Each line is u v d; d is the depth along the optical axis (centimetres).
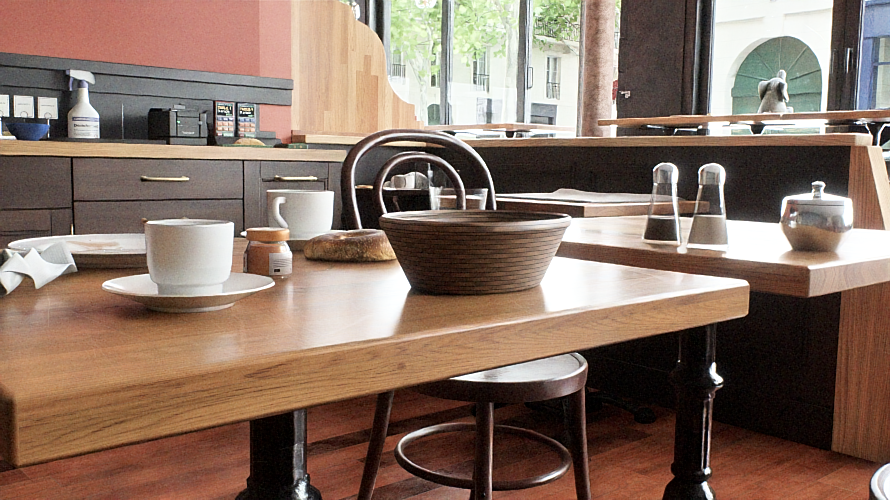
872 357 246.8
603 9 520.4
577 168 326.8
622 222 153.0
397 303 63.4
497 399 153.6
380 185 179.3
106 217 251.6
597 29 522.0
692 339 133.1
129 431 40.6
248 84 337.5
